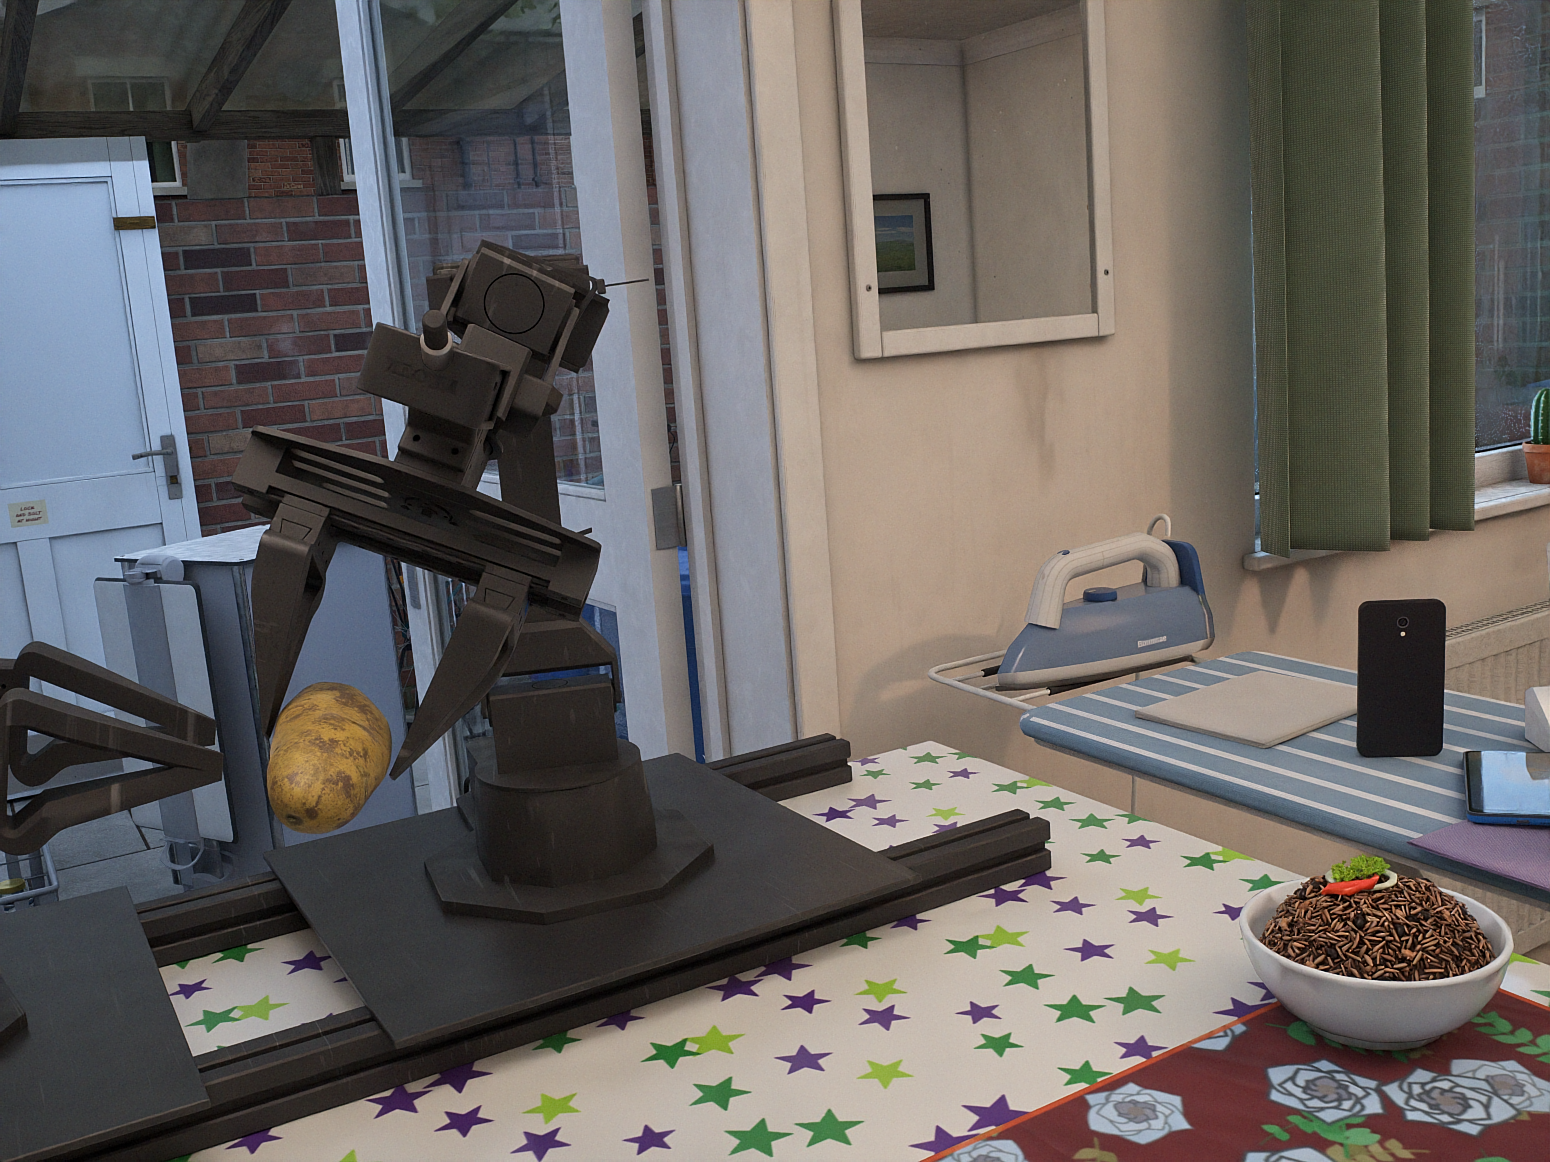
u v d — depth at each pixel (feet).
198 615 9.659
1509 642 7.396
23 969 3.122
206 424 15.152
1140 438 6.212
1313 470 6.027
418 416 1.848
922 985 3.085
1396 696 3.923
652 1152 2.537
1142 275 6.098
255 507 1.953
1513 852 3.241
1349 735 4.174
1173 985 2.997
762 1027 2.956
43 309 13.812
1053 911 3.402
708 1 5.111
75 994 2.982
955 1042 2.837
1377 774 3.836
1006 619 5.943
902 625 5.664
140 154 13.993
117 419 14.274
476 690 1.938
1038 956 3.178
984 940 3.278
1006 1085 2.667
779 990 3.112
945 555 5.732
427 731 1.849
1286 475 5.902
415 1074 2.830
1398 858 3.486
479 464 1.971
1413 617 3.871
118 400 14.255
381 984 2.937
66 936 3.289
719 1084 2.747
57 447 14.038
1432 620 3.864
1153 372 6.203
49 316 13.847
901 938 3.321
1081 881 3.561
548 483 3.299
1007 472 5.845
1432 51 5.965
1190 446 6.380
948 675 5.819
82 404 14.097
